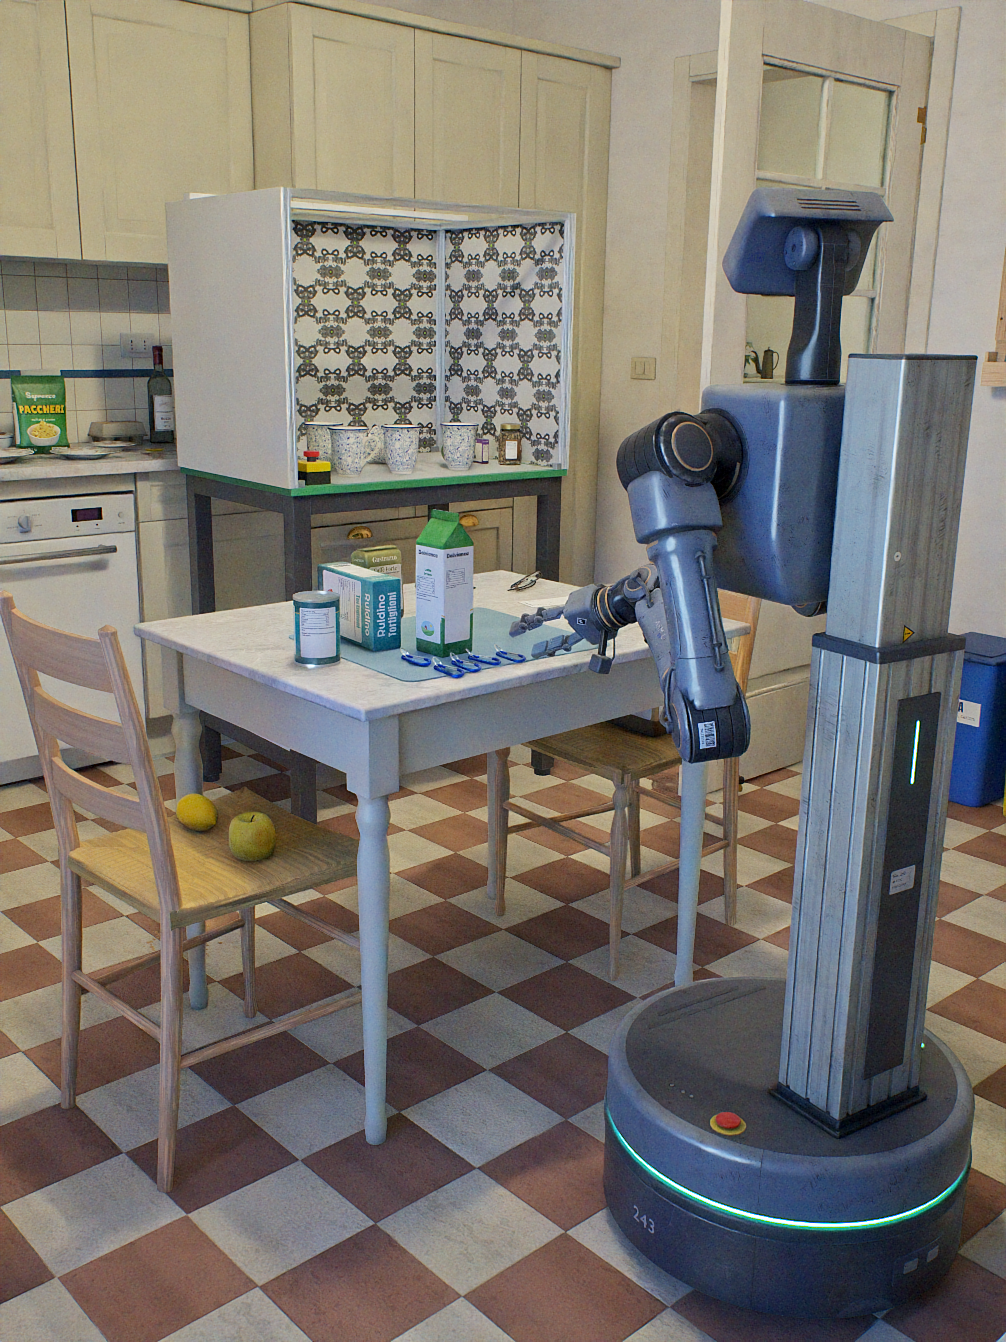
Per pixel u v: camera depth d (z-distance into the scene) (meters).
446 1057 2.389
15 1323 1.748
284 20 3.786
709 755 1.588
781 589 1.645
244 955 2.477
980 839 3.462
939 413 1.565
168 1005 1.945
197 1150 2.112
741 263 1.700
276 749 3.419
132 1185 2.025
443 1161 2.093
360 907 2.028
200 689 2.314
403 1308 1.782
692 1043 1.958
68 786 2.008
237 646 2.213
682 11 4.395
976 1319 1.783
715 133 3.276
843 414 1.600
